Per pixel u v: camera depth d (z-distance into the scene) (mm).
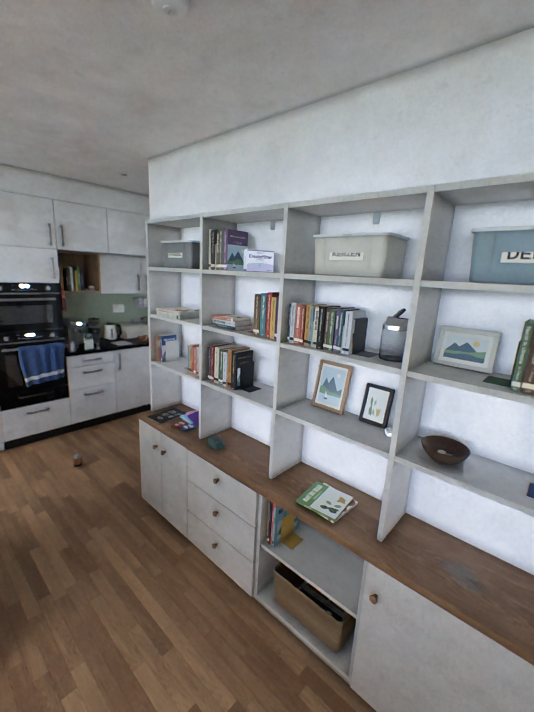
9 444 3387
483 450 1338
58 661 1606
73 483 2911
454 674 1169
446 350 1344
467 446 1374
